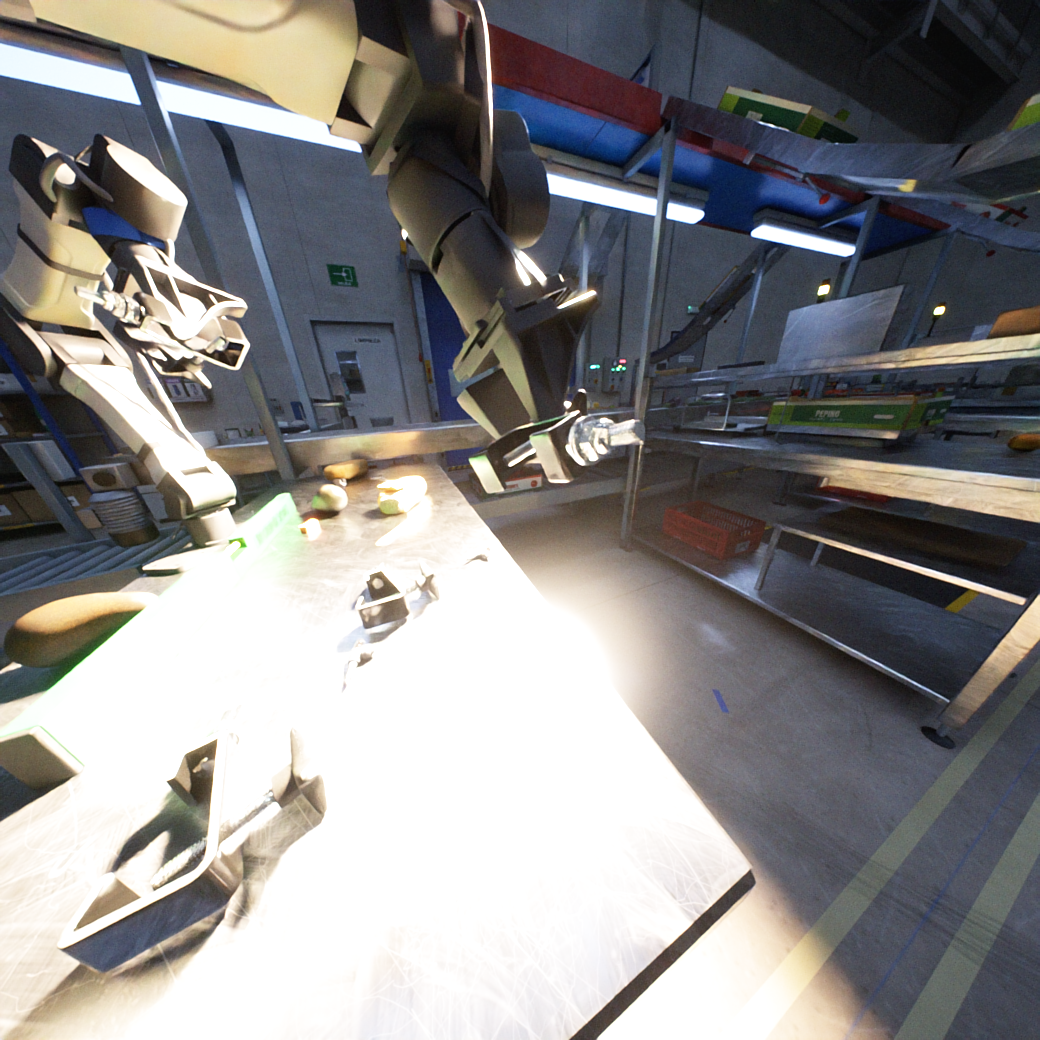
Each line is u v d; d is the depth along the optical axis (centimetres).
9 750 18.3
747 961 53.5
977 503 77.4
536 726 21.7
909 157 71.5
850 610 114.1
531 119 116.7
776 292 595.6
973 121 610.4
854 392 249.1
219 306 36.2
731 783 77.6
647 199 152.9
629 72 373.3
